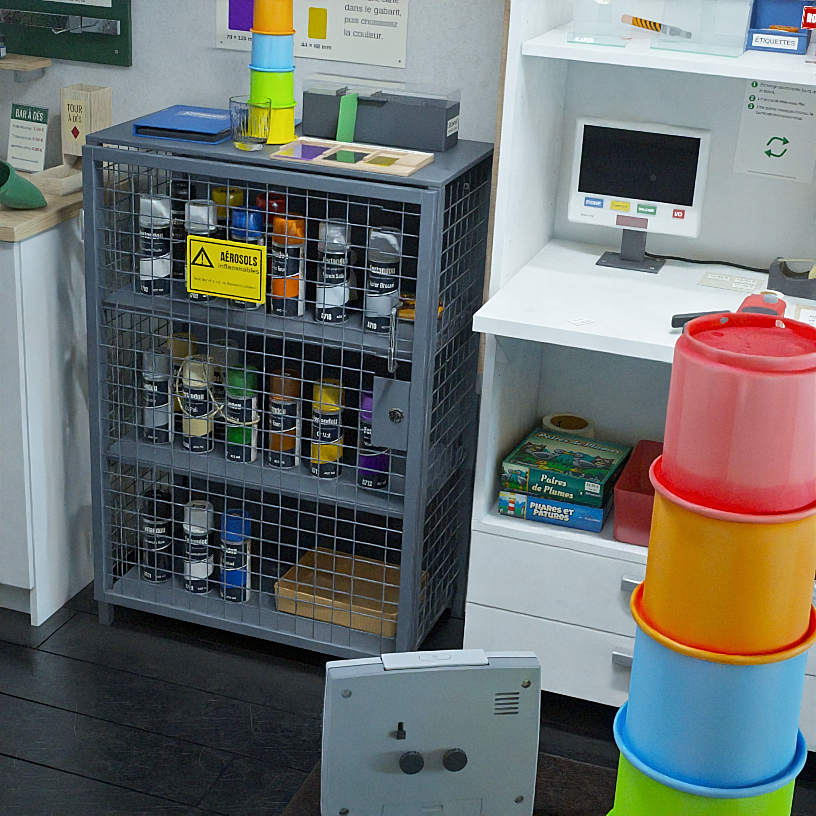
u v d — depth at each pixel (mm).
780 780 682
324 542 3433
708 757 674
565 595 2818
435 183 2661
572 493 2798
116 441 3160
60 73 3274
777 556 641
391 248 2820
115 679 3057
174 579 3294
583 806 889
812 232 2829
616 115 2876
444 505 3297
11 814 2636
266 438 3217
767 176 2820
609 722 3006
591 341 2460
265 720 2949
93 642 3184
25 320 2977
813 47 2660
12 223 2889
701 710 667
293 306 2934
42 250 2993
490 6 2914
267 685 3067
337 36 3032
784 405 618
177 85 3191
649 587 680
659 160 2730
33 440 3083
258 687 3058
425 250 2687
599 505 2784
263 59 2819
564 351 3075
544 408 3133
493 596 2870
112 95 3250
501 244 2629
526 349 2943
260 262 2802
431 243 2679
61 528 3256
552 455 2876
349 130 2908
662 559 665
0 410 3042
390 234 2812
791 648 659
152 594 3227
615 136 2742
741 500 633
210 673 3097
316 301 2925
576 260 2857
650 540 679
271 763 2821
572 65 2872
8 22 3223
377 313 2865
